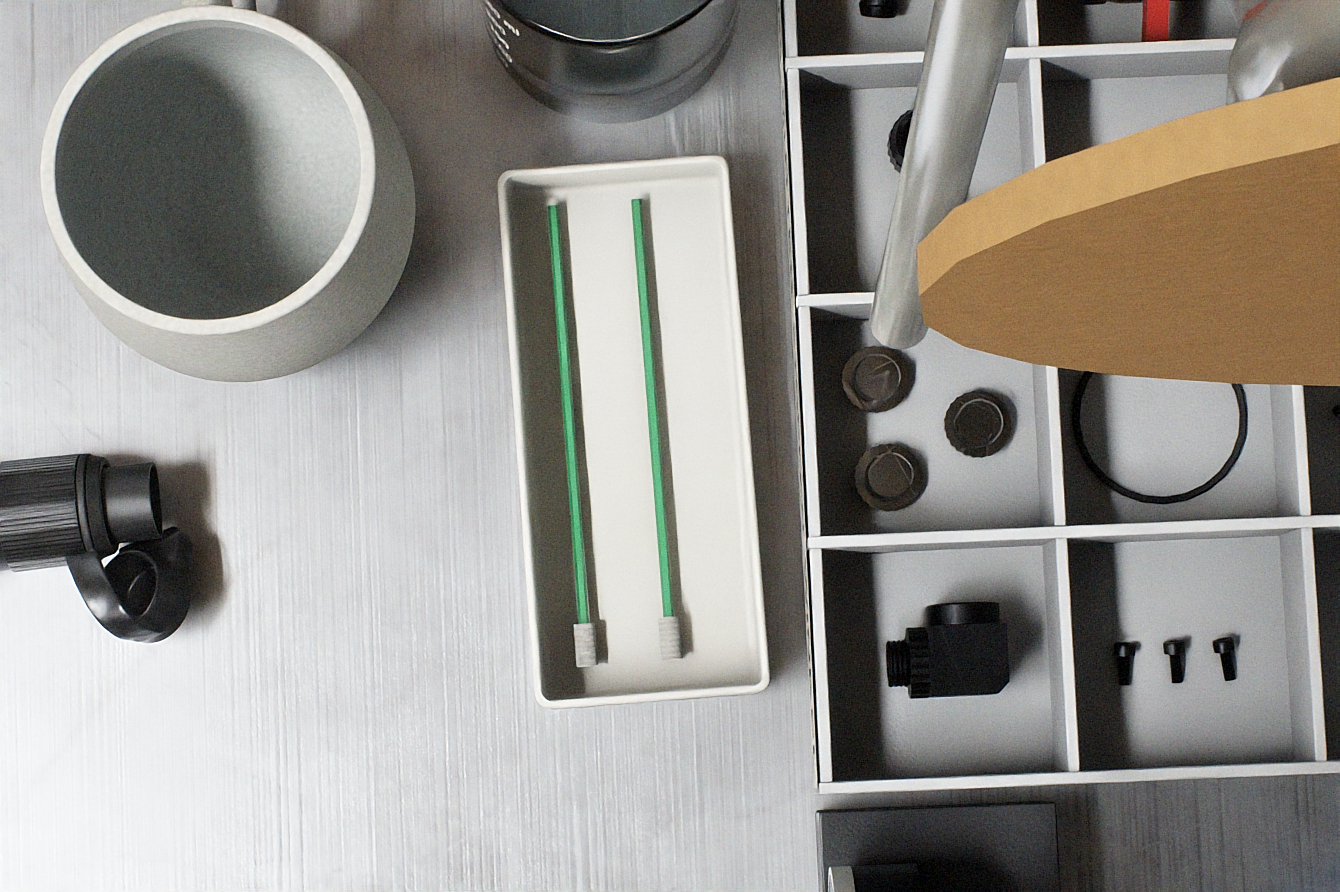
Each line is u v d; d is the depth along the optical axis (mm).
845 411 796
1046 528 764
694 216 803
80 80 718
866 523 793
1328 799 789
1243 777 790
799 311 771
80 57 809
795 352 781
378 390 800
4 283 803
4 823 789
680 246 802
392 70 809
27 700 792
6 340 802
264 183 798
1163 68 795
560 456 796
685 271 801
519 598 795
